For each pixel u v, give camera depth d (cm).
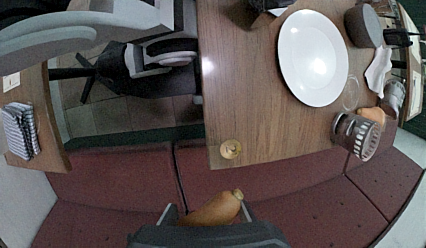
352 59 25.8
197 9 21.2
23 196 34.0
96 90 90.0
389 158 71.7
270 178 69.3
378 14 18.1
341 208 54.5
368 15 15.9
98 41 12.9
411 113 37.3
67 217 52.9
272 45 24.0
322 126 30.0
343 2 20.9
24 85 18.5
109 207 67.3
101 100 92.8
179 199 67.9
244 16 22.1
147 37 23.5
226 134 28.1
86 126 96.6
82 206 64.5
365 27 17.0
